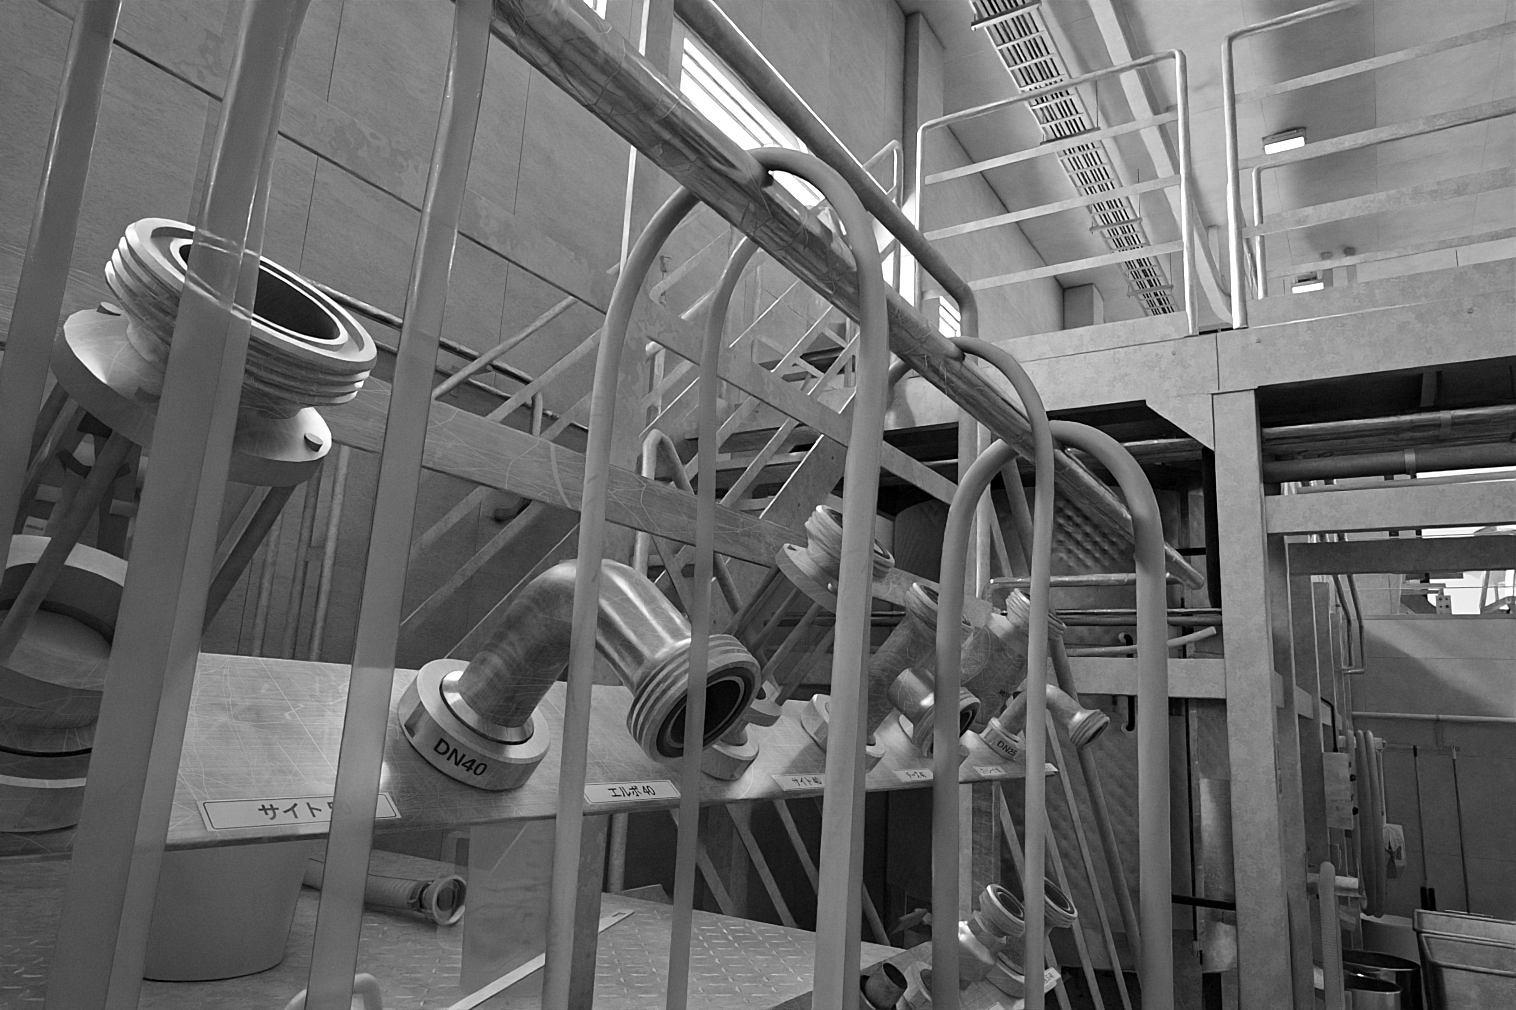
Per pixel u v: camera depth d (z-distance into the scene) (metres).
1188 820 4.021
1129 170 10.723
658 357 4.551
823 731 0.839
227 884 1.285
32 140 2.660
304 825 0.399
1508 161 10.187
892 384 0.587
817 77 7.019
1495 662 9.437
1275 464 3.230
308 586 3.403
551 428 3.388
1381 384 3.657
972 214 10.583
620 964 1.465
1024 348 3.674
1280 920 2.851
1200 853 3.953
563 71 0.298
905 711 0.825
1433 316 2.950
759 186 0.374
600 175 4.893
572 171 4.717
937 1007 0.700
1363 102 9.378
